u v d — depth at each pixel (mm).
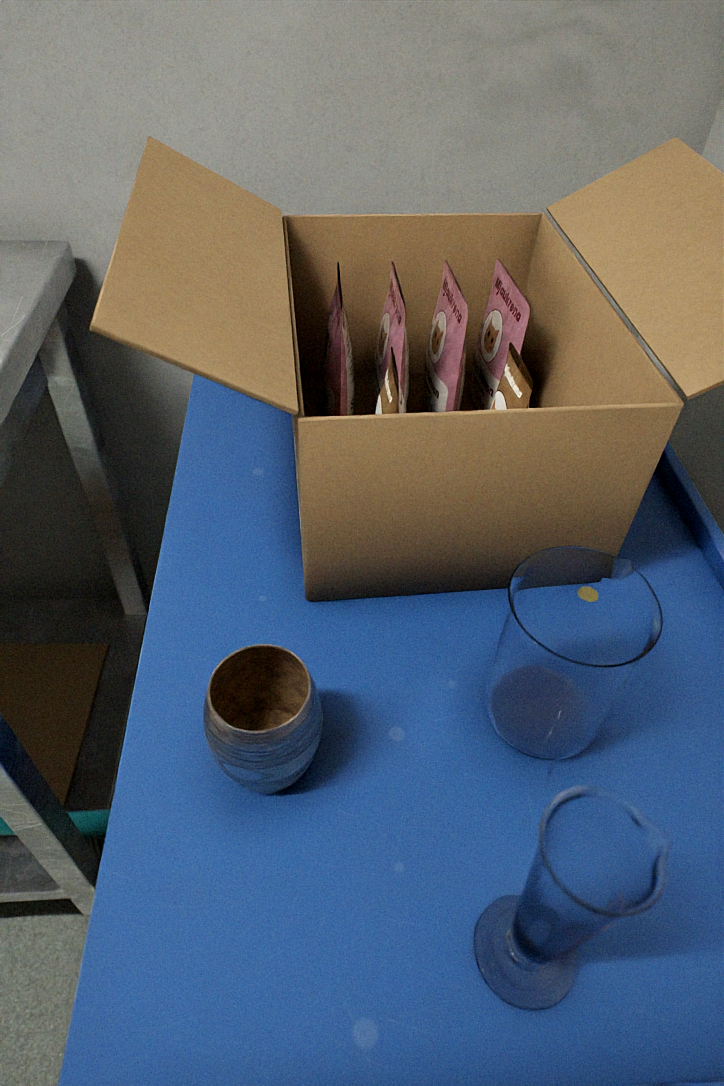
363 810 420
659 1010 354
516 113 777
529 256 661
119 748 1079
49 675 1155
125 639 1220
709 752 455
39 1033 990
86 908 984
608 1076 335
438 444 431
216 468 632
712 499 814
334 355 591
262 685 448
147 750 442
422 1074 333
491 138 794
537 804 426
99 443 998
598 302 533
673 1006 356
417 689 480
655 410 431
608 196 595
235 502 602
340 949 368
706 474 825
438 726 461
